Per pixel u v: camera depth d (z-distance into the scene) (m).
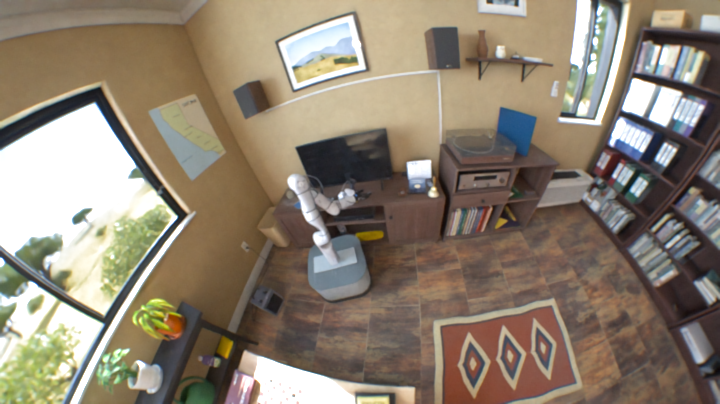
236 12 0.750
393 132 1.393
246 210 1.735
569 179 1.080
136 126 0.629
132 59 0.473
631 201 0.525
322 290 1.208
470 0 0.575
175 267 0.900
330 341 1.135
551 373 0.464
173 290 0.843
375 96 1.208
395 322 1.145
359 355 1.015
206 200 1.251
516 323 0.808
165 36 0.630
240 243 1.601
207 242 1.222
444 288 1.228
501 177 1.011
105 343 0.306
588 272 0.737
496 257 1.247
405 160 1.555
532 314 0.792
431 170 1.468
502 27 0.628
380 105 1.252
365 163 1.365
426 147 1.432
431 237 1.503
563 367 0.443
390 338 1.063
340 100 1.263
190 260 1.035
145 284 0.657
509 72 0.826
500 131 1.063
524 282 0.990
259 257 1.839
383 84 1.133
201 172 1.203
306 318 1.316
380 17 0.791
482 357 0.754
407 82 1.092
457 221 1.371
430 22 0.755
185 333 0.641
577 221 1.083
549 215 1.293
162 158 0.850
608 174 0.819
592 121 0.761
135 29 0.403
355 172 1.435
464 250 1.413
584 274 0.749
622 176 0.601
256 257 1.800
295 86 1.195
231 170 1.547
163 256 0.824
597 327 0.455
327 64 1.061
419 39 0.856
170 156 0.912
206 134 1.228
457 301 1.115
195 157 1.136
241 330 1.288
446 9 0.665
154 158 0.788
